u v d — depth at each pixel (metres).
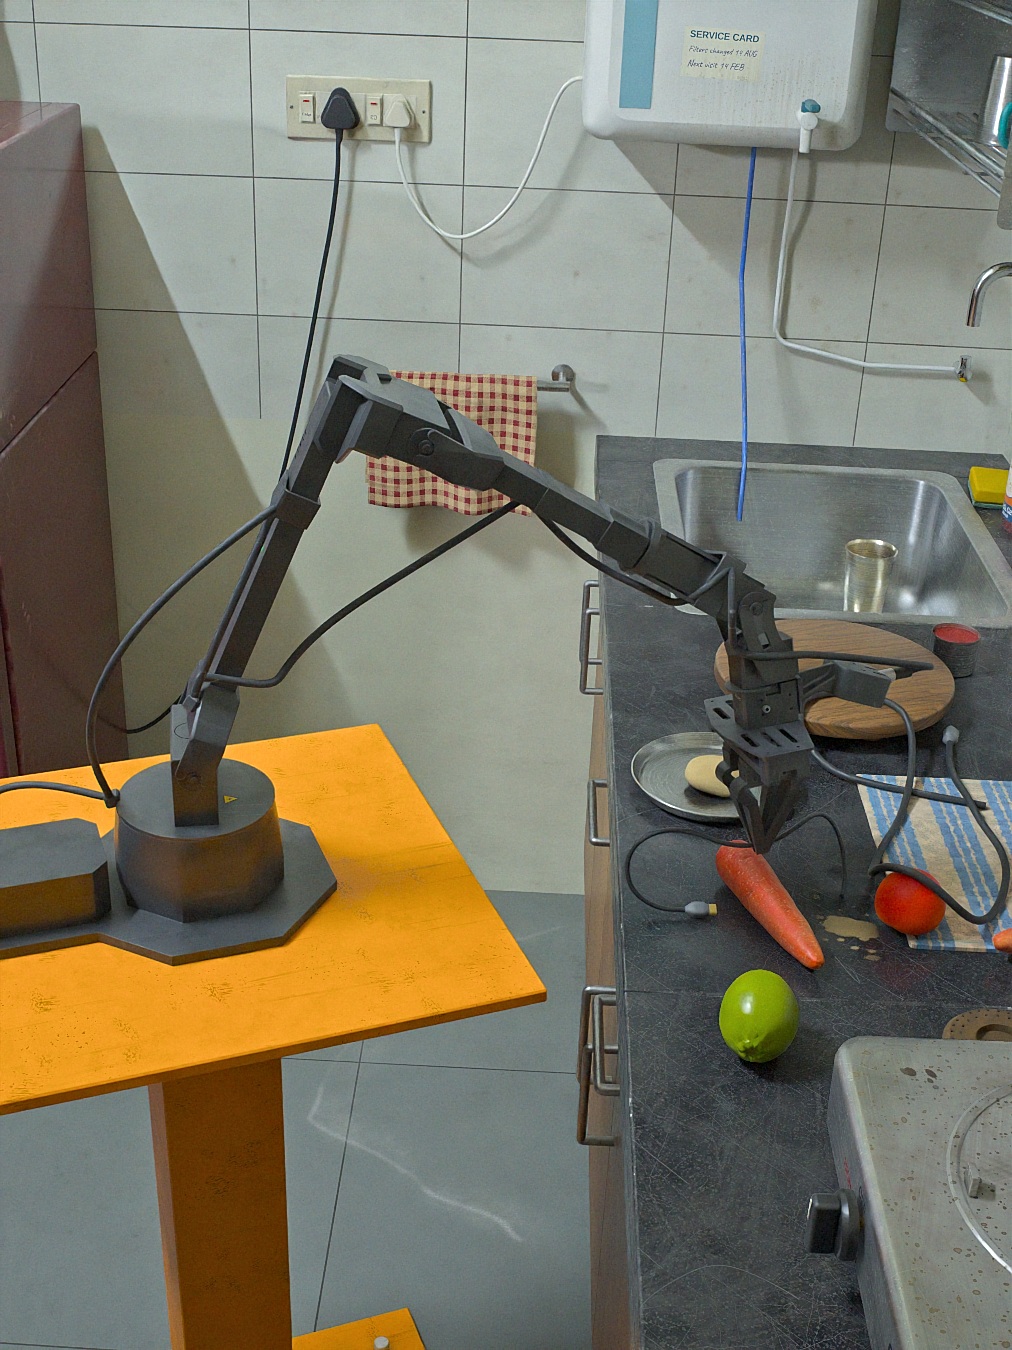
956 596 2.203
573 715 2.703
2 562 2.021
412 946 1.254
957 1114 1.030
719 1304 1.004
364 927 1.274
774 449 2.447
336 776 1.476
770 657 1.269
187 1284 1.441
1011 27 2.173
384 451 1.130
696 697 1.724
